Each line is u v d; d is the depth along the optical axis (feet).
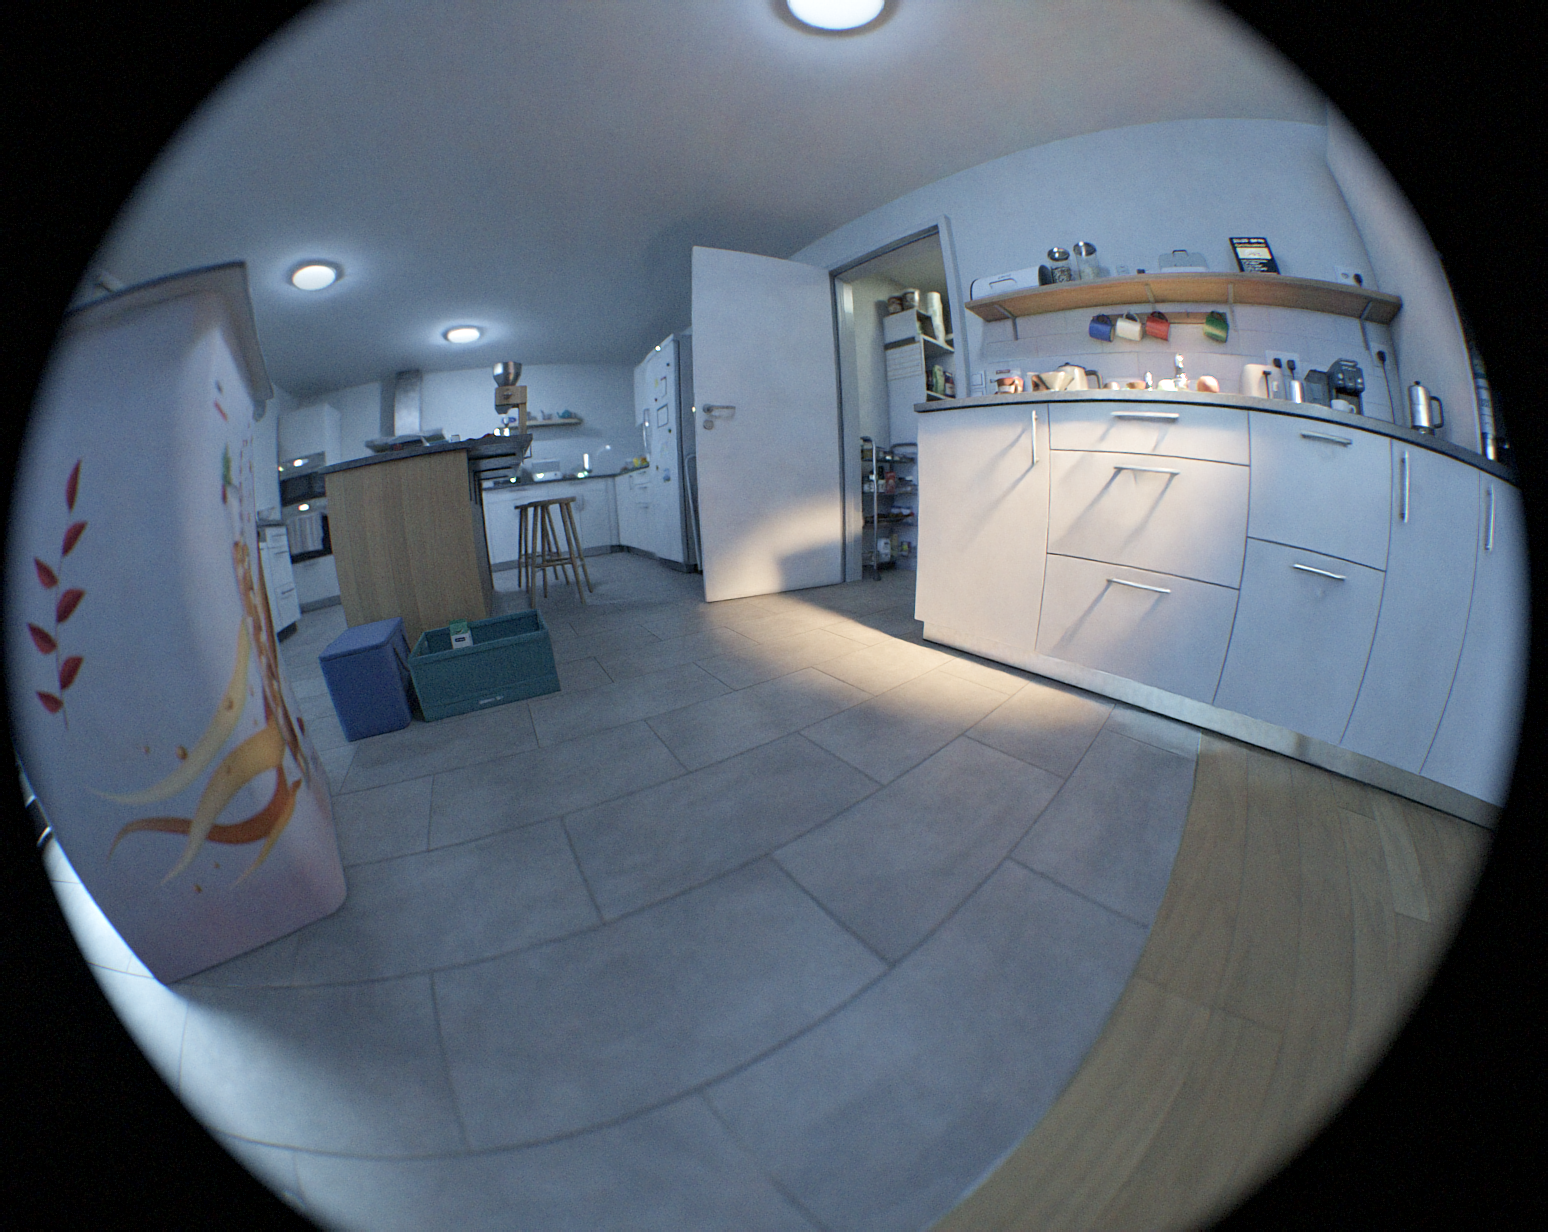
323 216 2.310
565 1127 0.660
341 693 2.882
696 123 3.494
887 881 1.966
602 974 1.419
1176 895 1.305
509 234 5.384
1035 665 4.200
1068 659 3.659
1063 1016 0.977
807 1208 0.421
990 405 3.829
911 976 1.388
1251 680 2.072
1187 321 2.741
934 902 1.781
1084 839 1.943
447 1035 0.889
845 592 8.212
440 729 3.430
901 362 8.981
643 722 3.743
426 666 3.470
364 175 2.090
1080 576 3.431
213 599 0.873
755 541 7.866
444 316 7.796
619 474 14.237
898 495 10.081
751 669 4.853
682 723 3.726
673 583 9.652
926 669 4.607
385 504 3.975
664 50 1.945
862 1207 0.402
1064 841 1.976
